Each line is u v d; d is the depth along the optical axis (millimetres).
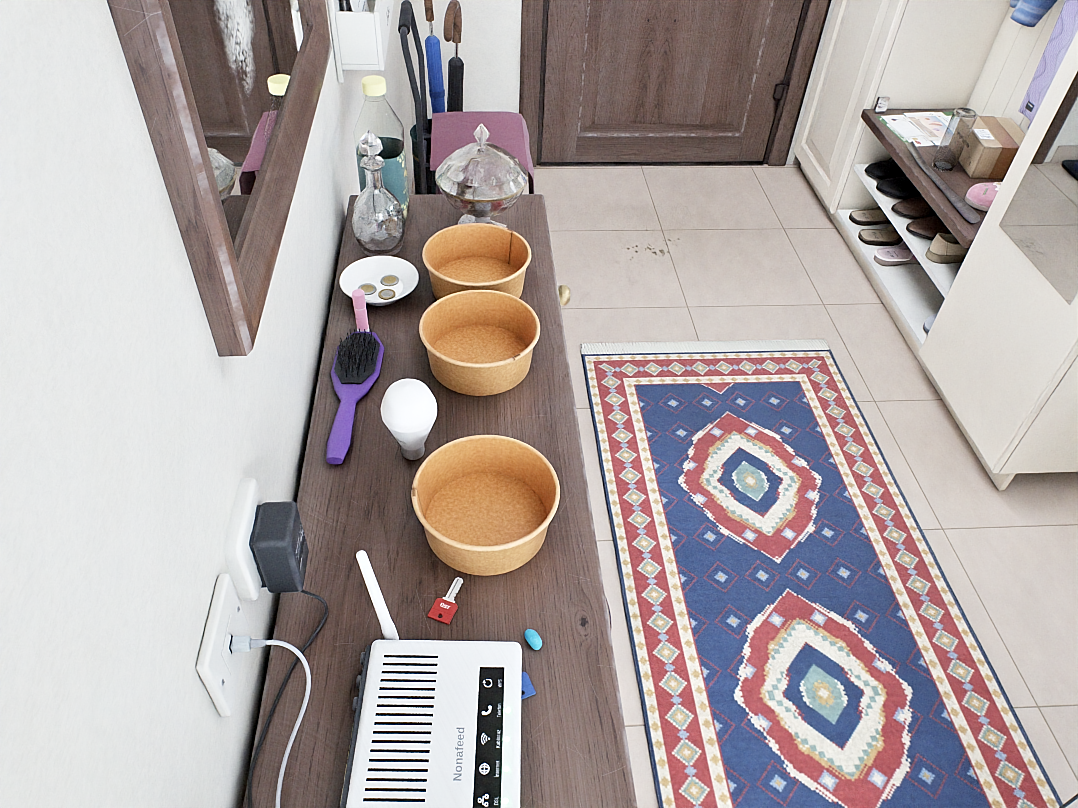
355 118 1515
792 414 2333
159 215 539
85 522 427
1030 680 1782
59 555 400
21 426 369
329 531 854
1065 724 1715
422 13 2897
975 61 2644
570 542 854
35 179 386
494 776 653
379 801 637
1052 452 2068
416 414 853
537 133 3225
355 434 954
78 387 423
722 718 1686
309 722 709
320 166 1137
